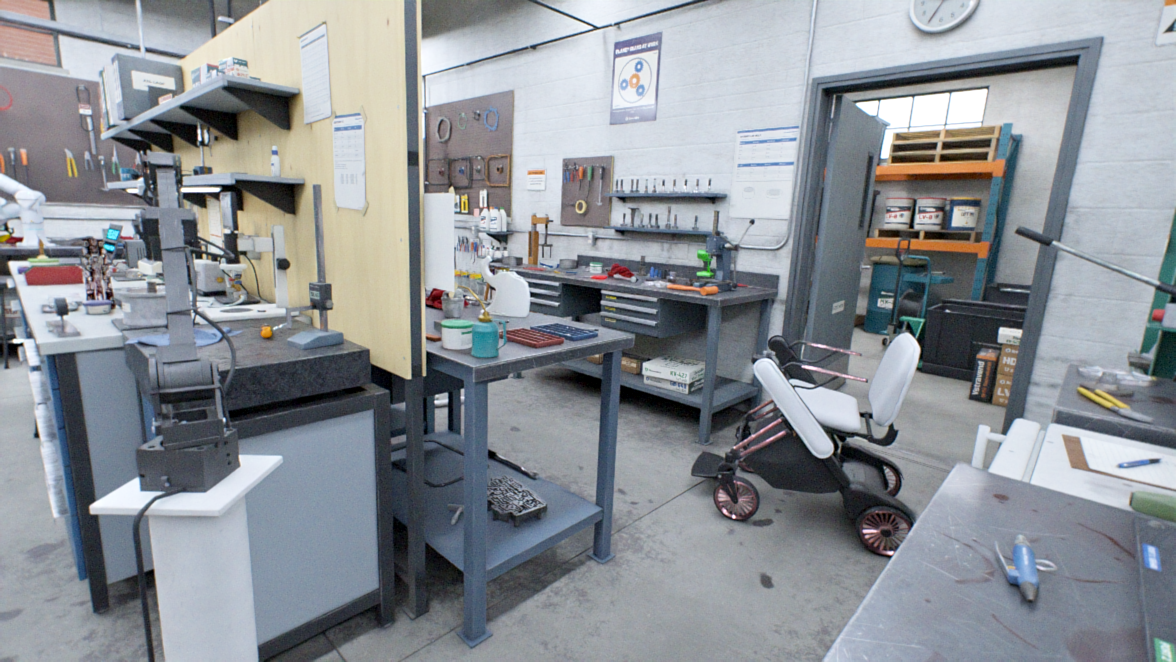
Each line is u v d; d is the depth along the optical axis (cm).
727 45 363.8
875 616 57.9
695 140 387.9
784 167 346.3
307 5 176.7
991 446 341.6
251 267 246.2
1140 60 237.4
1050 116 620.3
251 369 131.5
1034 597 60.2
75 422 160.5
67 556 199.6
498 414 359.5
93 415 163.4
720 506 243.9
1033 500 85.1
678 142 397.4
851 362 543.8
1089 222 253.9
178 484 80.9
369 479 159.6
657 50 400.5
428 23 592.7
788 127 341.8
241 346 149.0
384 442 160.0
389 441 161.1
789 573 207.1
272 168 190.5
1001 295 604.0
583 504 207.4
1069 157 255.1
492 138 537.7
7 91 484.8
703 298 310.6
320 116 179.0
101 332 166.3
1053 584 64.6
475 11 536.7
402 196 149.8
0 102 486.3
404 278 154.1
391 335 163.2
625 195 419.1
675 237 408.2
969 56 276.2
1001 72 278.3
